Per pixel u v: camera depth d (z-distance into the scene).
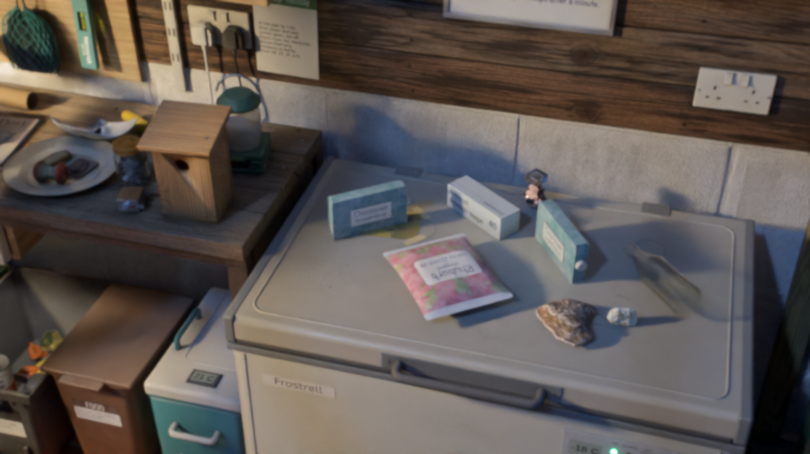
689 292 1.991
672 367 1.824
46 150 2.320
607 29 2.108
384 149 2.436
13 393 2.556
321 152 2.446
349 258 2.079
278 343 1.935
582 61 2.171
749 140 2.171
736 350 1.860
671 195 2.294
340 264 2.063
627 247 2.107
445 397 1.899
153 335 2.624
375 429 2.002
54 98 2.541
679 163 2.244
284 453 2.120
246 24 2.334
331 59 2.338
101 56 2.491
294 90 2.414
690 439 1.787
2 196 2.197
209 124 2.039
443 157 2.403
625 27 2.105
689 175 2.253
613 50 2.138
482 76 2.256
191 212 2.107
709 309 1.951
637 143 2.244
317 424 2.041
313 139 2.388
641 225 2.170
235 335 1.955
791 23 2.011
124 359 2.554
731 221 2.181
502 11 2.148
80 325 2.657
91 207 2.164
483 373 1.830
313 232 2.151
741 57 2.074
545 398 1.822
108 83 2.553
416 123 2.370
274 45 2.355
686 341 1.878
